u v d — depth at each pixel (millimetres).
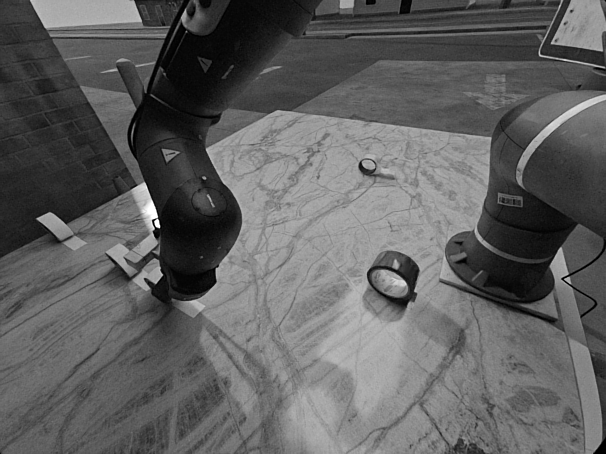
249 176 988
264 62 263
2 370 482
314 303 551
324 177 949
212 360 471
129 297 589
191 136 311
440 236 682
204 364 467
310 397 417
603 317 1207
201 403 420
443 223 720
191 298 358
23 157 1427
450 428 378
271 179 961
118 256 586
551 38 400
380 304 539
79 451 384
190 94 268
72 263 684
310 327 510
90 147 1669
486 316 505
